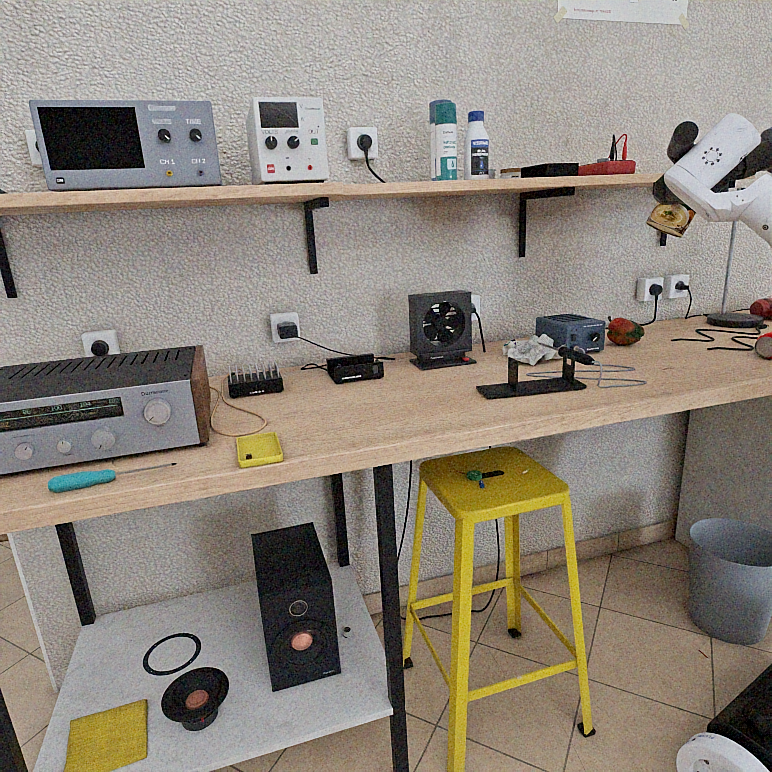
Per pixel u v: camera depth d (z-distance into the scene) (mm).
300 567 1206
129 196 957
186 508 1492
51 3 1118
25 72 1136
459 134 1437
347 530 1661
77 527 1419
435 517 1744
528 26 1415
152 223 1281
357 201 1406
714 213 809
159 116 1010
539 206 1560
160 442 920
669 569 1897
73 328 1291
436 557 1787
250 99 1271
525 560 1892
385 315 1511
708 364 1271
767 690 1185
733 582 1495
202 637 1367
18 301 1242
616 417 1044
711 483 1868
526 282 1613
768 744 1046
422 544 1757
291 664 1174
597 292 1696
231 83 1251
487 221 1526
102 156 1000
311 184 1041
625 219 1655
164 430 916
